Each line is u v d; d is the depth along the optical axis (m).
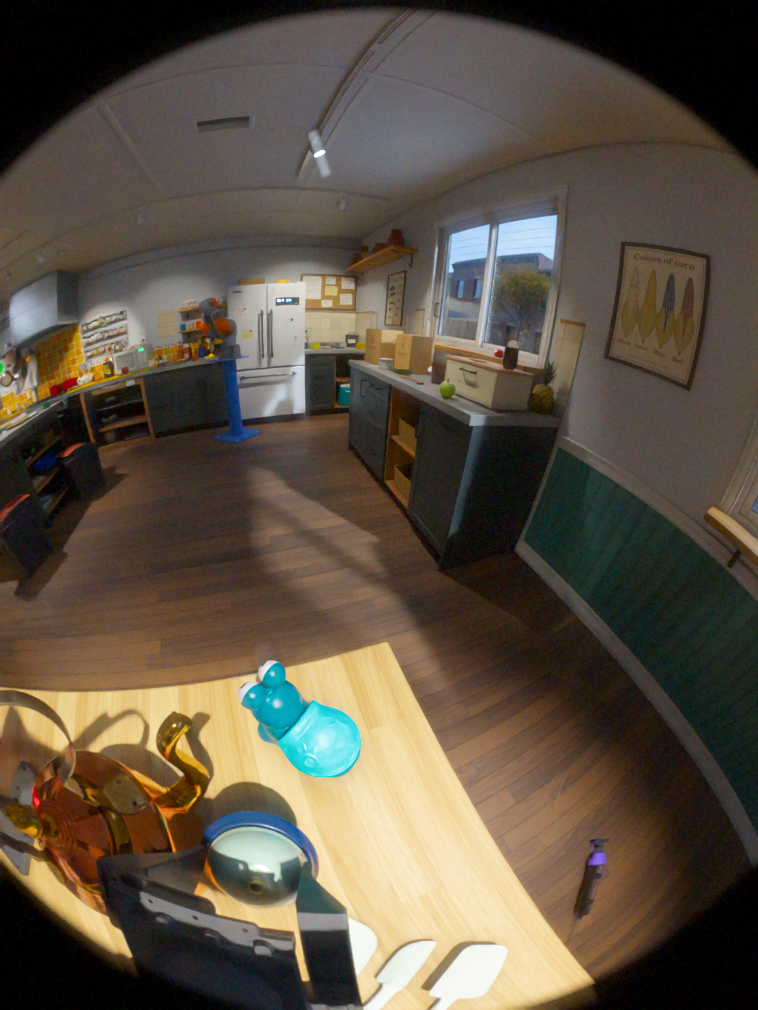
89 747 0.190
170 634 1.199
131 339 2.789
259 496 2.251
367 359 2.459
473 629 1.407
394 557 1.808
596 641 1.320
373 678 0.356
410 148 0.956
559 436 1.437
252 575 1.590
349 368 4.332
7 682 0.605
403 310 2.687
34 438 1.614
